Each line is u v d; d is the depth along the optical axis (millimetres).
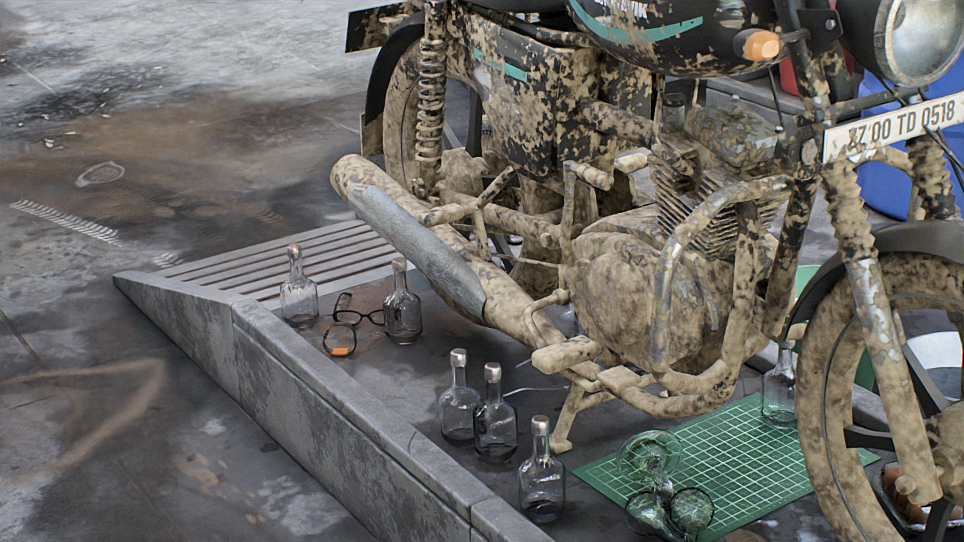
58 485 2900
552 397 2709
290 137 4902
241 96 5373
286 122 5051
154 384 3284
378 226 2739
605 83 2346
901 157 2117
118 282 3760
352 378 2719
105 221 4243
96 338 3517
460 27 2513
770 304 2134
